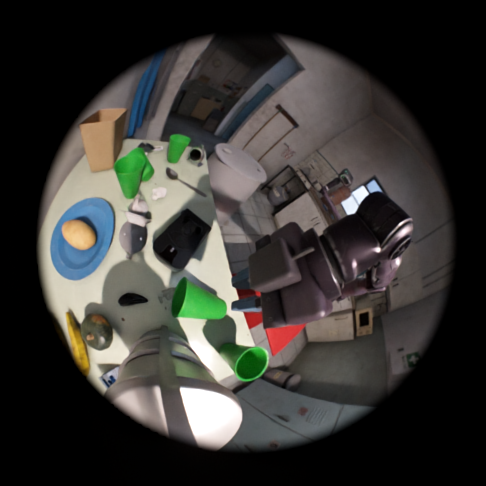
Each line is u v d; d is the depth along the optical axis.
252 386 0.554
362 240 0.057
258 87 1.190
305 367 0.854
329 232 0.080
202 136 1.989
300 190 2.123
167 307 0.195
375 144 0.751
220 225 1.207
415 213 0.487
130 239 0.177
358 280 0.274
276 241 0.089
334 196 1.442
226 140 2.624
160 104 0.459
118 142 0.138
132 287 0.160
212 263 0.310
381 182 0.904
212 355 0.194
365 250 0.056
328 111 0.813
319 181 1.796
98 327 0.053
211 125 2.190
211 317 0.204
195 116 2.360
